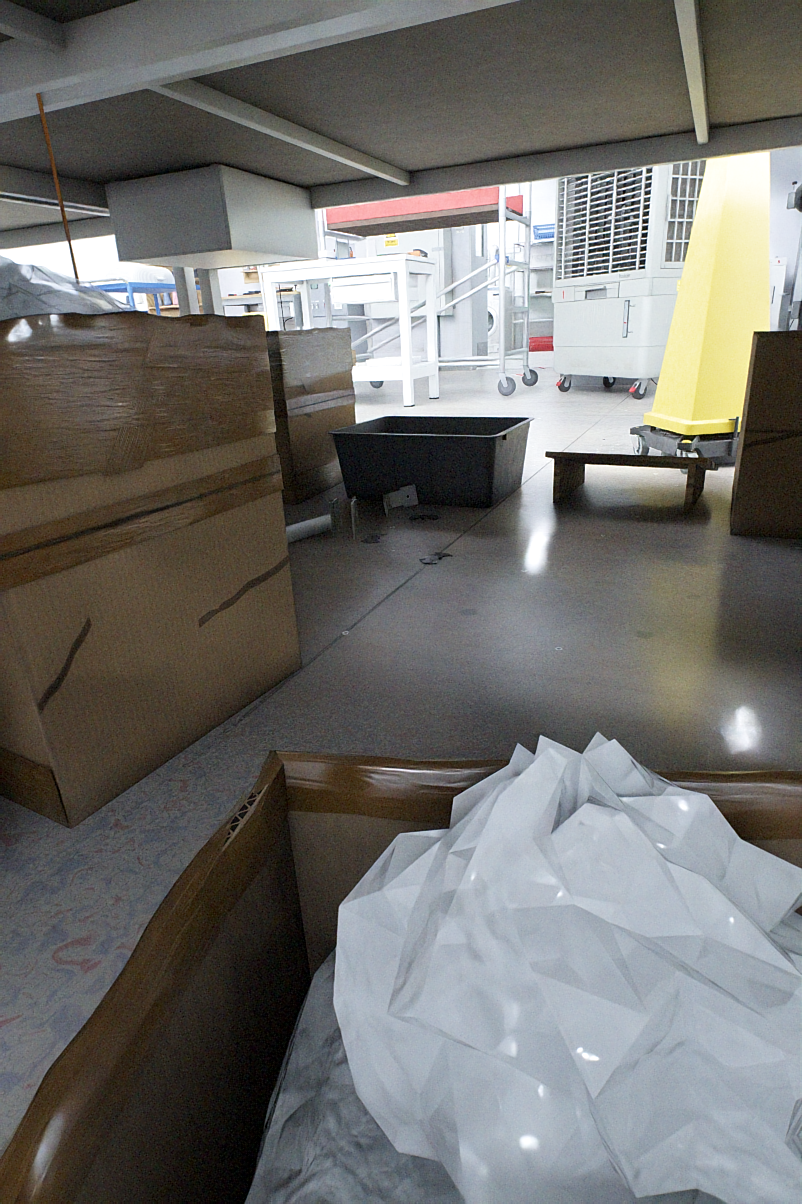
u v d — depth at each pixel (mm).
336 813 287
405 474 1899
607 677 956
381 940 200
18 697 663
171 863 659
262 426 872
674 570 1338
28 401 604
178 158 1668
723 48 1143
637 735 821
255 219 1868
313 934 316
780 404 1399
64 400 631
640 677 952
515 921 180
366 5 788
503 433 1768
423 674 990
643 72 1238
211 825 708
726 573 1309
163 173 1813
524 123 1522
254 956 259
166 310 8288
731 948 173
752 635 1056
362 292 4056
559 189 4163
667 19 1018
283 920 289
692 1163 164
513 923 182
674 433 2344
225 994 236
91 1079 165
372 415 3905
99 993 532
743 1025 162
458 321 6966
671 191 3589
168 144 1542
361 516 1833
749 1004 163
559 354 4464
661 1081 163
